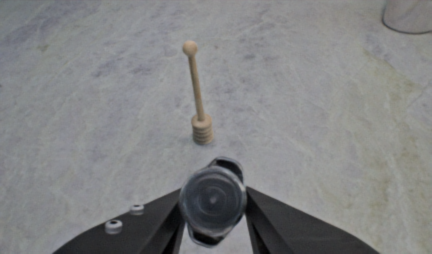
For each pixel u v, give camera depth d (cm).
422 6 41.0
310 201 27.6
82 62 45.5
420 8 41.3
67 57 46.8
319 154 31.0
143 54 45.7
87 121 36.9
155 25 51.3
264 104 36.5
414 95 35.6
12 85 43.0
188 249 25.5
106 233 8.7
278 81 39.1
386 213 26.3
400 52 41.3
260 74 40.4
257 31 47.6
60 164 32.7
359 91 36.7
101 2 59.0
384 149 30.8
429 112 33.6
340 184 28.5
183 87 39.8
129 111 37.5
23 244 26.9
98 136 35.1
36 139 35.5
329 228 9.0
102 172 31.6
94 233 8.7
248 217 13.1
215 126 34.7
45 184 31.1
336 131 32.8
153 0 57.8
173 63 43.6
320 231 8.9
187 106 37.3
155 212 10.5
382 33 44.6
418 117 33.3
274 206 11.1
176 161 31.8
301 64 41.1
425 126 32.4
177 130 34.7
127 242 8.2
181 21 51.6
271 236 9.6
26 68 45.6
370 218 26.1
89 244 8.0
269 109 35.9
